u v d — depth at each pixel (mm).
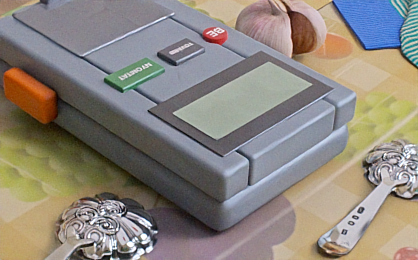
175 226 526
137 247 505
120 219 510
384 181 547
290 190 554
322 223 532
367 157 574
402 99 633
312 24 644
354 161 578
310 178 564
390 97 635
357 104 627
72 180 555
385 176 550
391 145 573
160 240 517
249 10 651
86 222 508
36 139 585
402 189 547
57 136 588
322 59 670
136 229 507
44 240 513
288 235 523
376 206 535
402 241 521
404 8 727
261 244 517
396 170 556
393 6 728
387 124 610
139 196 546
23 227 520
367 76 654
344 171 570
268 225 529
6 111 607
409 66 667
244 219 533
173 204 541
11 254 503
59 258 488
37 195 543
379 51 681
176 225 527
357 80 650
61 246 493
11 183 550
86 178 557
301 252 512
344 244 515
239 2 731
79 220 510
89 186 551
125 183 554
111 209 514
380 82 649
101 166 566
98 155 574
